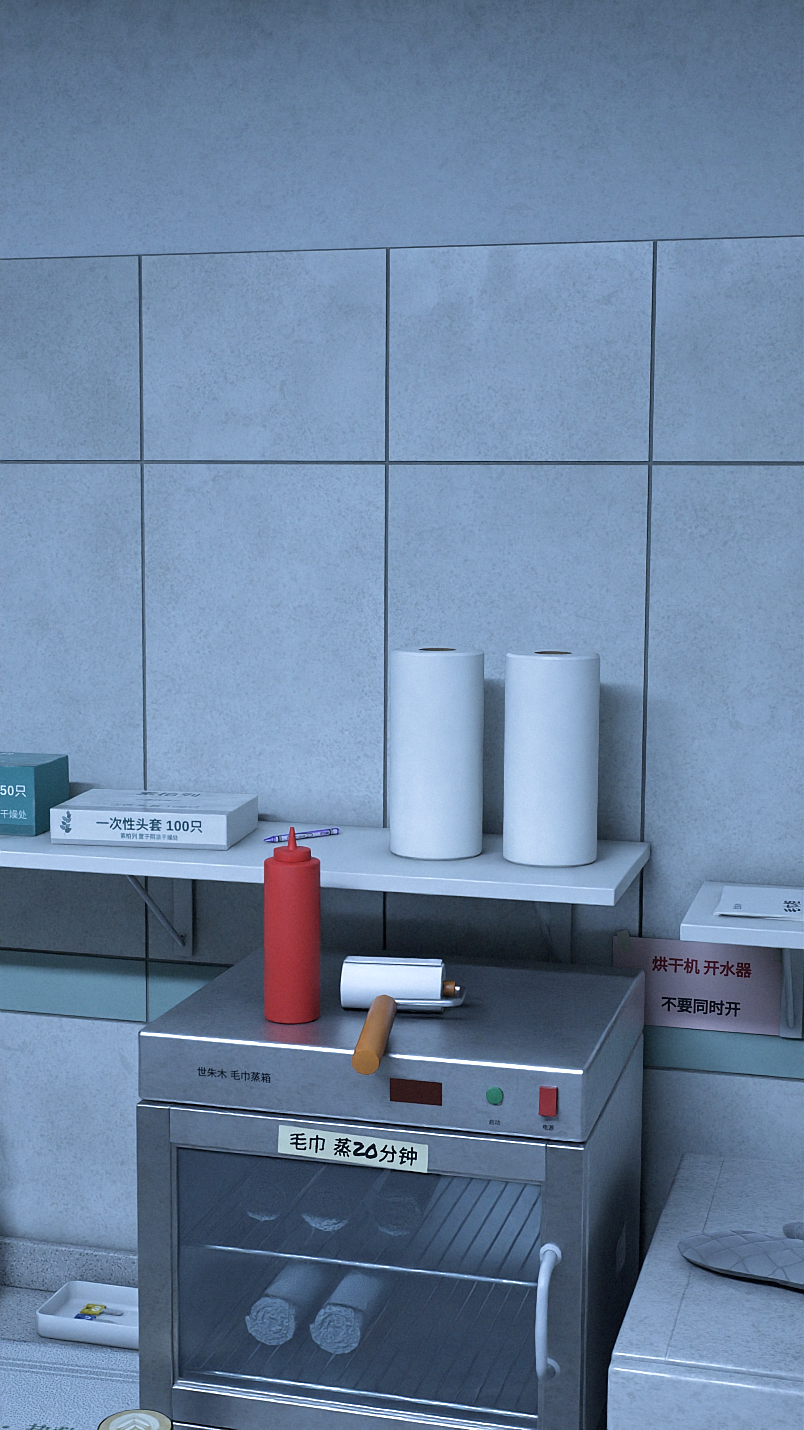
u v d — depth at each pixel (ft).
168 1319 5.888
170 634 7.173
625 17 6.481
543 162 6.611
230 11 6.850
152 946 7.340
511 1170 5.531
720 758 6.668
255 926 7.215
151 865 6.364
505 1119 5.531
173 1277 5.881
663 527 6.630
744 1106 6.786
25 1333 7.188
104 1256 7.476
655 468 6.614
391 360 6.823
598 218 6.582
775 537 6.531
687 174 6.485
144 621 7.205
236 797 6.887
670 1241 5.831
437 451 6.815
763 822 6.653
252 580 7.060
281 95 6.834
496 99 6.630
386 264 6.792
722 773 6.672
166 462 7.108
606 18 6.498
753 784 6.647
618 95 6.517
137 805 6.695
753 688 6.609
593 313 6.611
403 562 6.896
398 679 6.378
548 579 6.760
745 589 6.578
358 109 6.765
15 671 7.364
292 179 6.859
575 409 6.665
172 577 7.144
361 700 6.999
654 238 6.539
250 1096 5.741
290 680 7.064
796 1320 5.278
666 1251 5.753
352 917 7.105
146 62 6.956
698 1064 6.814
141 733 7.251
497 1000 6.190
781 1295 5.442
